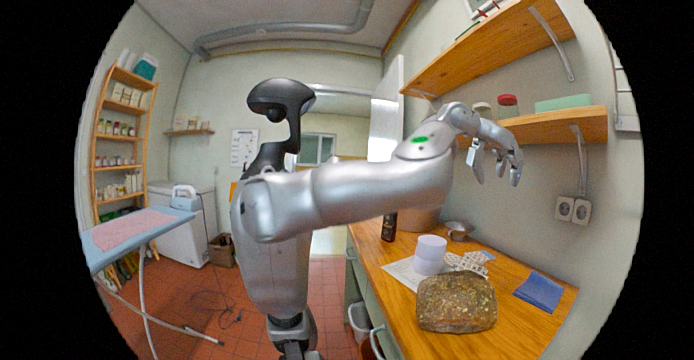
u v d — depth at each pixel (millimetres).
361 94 1996
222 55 1507
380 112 1582
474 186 681
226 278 1221
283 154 308
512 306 213
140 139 748
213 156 1666
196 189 1269
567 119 152
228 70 1595
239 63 1619
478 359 122
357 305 973
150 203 959
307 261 283
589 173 175
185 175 1577
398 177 153
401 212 739
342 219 163
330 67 1874
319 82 1866
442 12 745
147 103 857
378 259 496
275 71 1742
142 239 248
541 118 215
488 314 179
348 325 999
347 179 154
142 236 254
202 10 714
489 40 358
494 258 443
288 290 250
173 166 1513
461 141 590
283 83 264
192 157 1590
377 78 1999
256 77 1698
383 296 325
